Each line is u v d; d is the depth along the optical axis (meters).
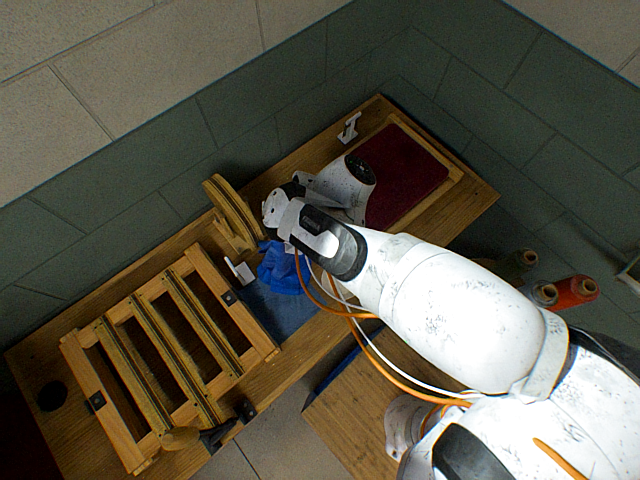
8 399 1.122
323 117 1.220
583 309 1.355
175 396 0.927
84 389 0.862
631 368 0.271
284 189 0.519
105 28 0.567
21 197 0.684
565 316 1.462
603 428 0.251
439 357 0.299
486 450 0.260
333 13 0.885
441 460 0.278
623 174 0.928
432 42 1.140
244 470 1.543
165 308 1.016
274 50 0.844
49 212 0.753
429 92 1.284
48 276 0.891
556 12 0.820
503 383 0.272
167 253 1.080
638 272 1.072
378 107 1.297
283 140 1.157
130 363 0.883
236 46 0.762
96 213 0.844
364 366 0.927
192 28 0.665
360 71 1.163
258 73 0.864
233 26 0.721
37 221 0.749
